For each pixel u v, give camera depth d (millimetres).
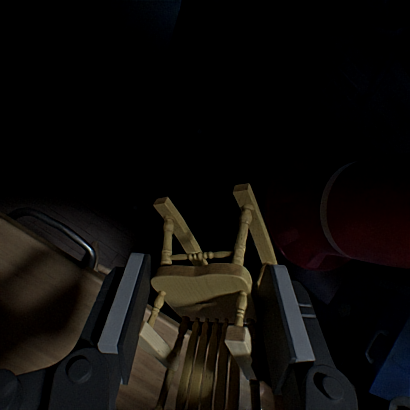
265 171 420
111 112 1010
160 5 516
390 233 244
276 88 1204
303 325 82
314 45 1256
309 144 442
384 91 1379
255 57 1172
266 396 379
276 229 416
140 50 715
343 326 1106
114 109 1013
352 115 1325
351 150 466
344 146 462
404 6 1406
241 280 95
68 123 969
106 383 63
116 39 746
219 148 1120
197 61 1099
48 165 954
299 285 100
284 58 1212
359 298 1127
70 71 968
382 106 1377
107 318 78
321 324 1193
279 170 416
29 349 295
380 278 1099
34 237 299
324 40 1271
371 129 1360
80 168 983
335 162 397
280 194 409
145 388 332
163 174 1057
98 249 960
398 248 241
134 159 1036
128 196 1021
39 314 297
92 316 82
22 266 292
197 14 749
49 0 706
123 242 1031
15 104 871
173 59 992
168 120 1071
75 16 782
